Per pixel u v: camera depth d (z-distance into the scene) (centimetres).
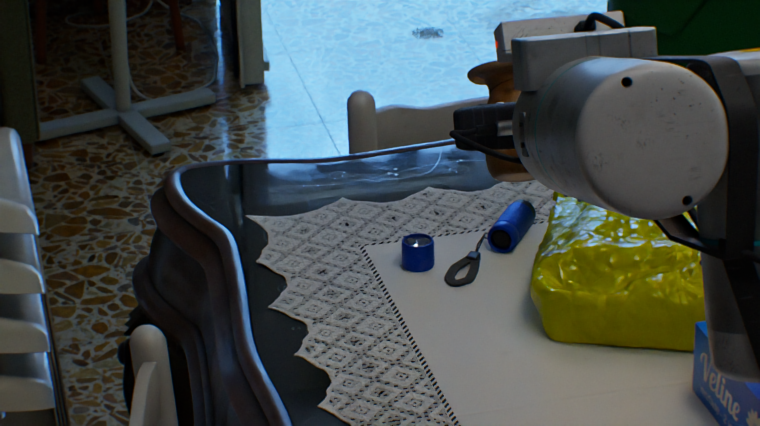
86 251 406.0
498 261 226.4
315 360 208.7
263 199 240.8
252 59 471.4
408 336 212.8
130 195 427.2
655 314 206.4
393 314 216.8
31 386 214.8
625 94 134.3
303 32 502.9
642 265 211.0
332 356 209.3
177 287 240.1
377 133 262.3
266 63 473.4
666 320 206.5
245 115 461.0
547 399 201.6
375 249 229.3
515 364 207.4
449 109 266.5
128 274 397.5
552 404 200.8
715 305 142.0
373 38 498.8
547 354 209.0
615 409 199.8
